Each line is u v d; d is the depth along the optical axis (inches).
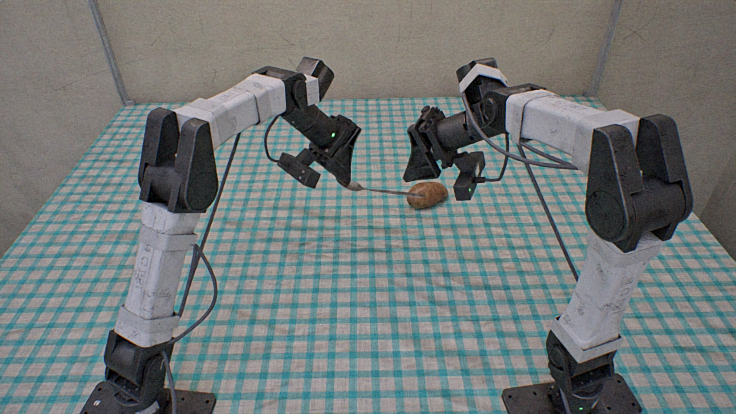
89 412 30.49
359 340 34.77
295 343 34.68
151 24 60.10
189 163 25.53
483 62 31.03
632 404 30.42
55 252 42.44
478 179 34.10
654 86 67.52
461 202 46.79
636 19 61.91
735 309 36.28
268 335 35.25
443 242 42.51
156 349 27.98
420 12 60.42
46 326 36.25
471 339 34.66
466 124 32.44
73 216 46.24
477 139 32.46
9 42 60.77
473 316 36.23
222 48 62.19
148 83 64.60
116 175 51.42
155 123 26.37
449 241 42.59
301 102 33.13
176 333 35.54
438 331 35.25
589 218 22.76
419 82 65.91
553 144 25.31
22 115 66.67
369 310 36.85
